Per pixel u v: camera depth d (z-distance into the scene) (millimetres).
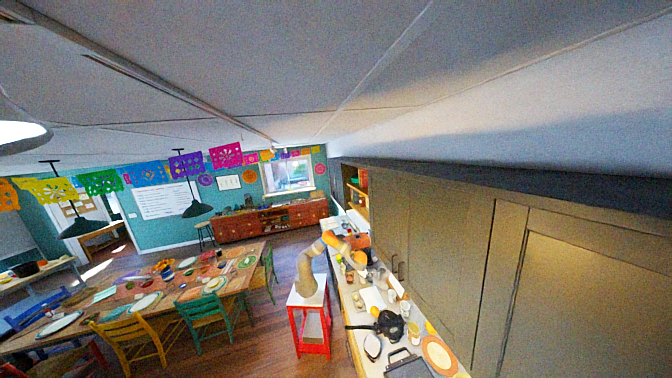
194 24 230
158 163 1163
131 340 1643
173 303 1563
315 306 1451
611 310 276
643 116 359
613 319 275
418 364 915
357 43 312
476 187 447
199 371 1646
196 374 1625
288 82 448
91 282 3210
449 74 519
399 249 915
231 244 4073
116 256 4109
